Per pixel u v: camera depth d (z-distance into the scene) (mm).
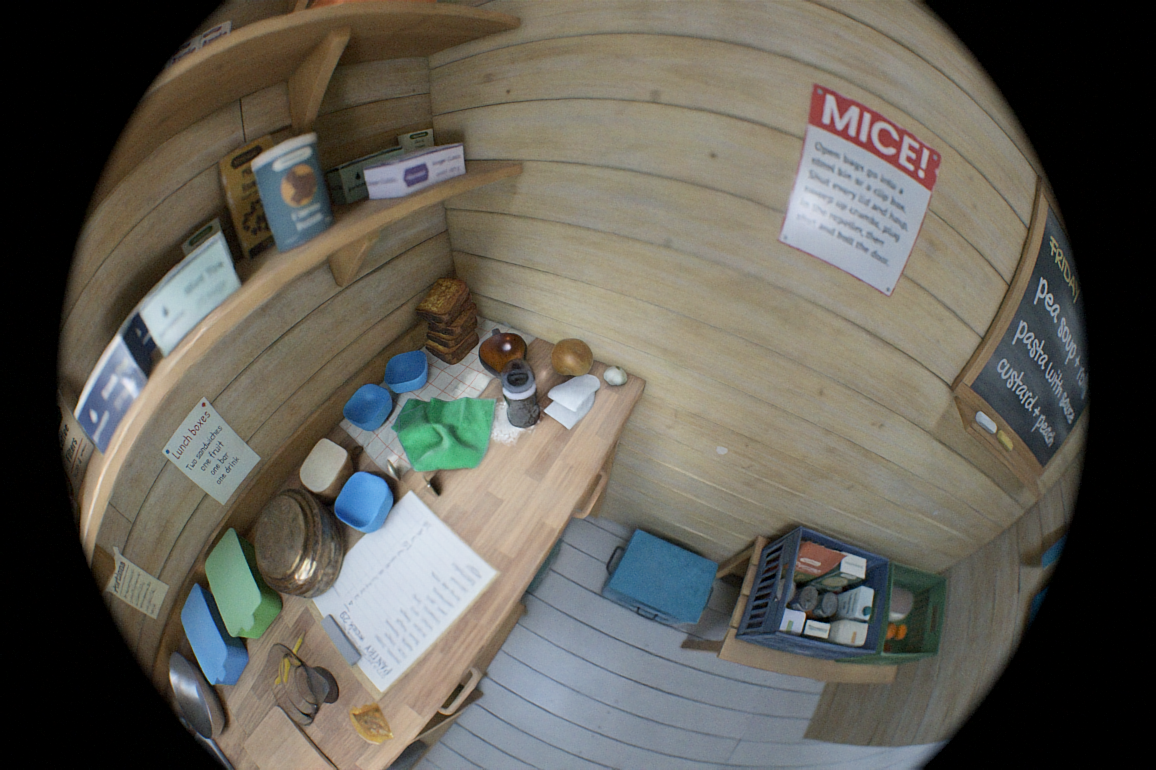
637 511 1148
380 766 148
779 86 220
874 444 452
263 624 246
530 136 442
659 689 818
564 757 610
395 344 669
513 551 438
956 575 346
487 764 556
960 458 305
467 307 657
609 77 318
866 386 407
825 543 622
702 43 225
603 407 634
